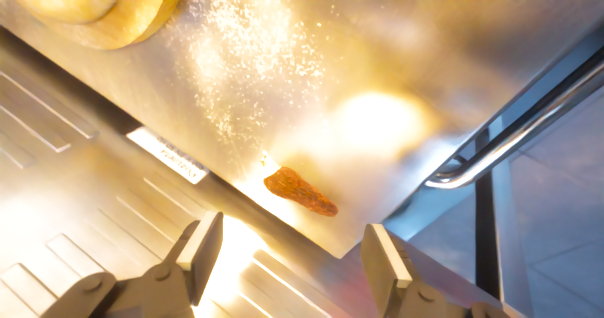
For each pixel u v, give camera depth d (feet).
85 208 0.722
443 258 4.285
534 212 3.128
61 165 0.785
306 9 0.376
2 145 0.764
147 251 0.682
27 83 0.941
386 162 0.456
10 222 0.651
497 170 1.509
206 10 0.465
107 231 0.688
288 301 0.705
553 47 0.271
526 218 3.218
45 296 0.567
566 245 3.158
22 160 0.751
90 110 0.952
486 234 1.211
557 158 2.699
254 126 0.577
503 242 1.128
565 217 2.985
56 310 0.223
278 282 0.731
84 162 0.811
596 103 2.317
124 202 0.752
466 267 4.146
